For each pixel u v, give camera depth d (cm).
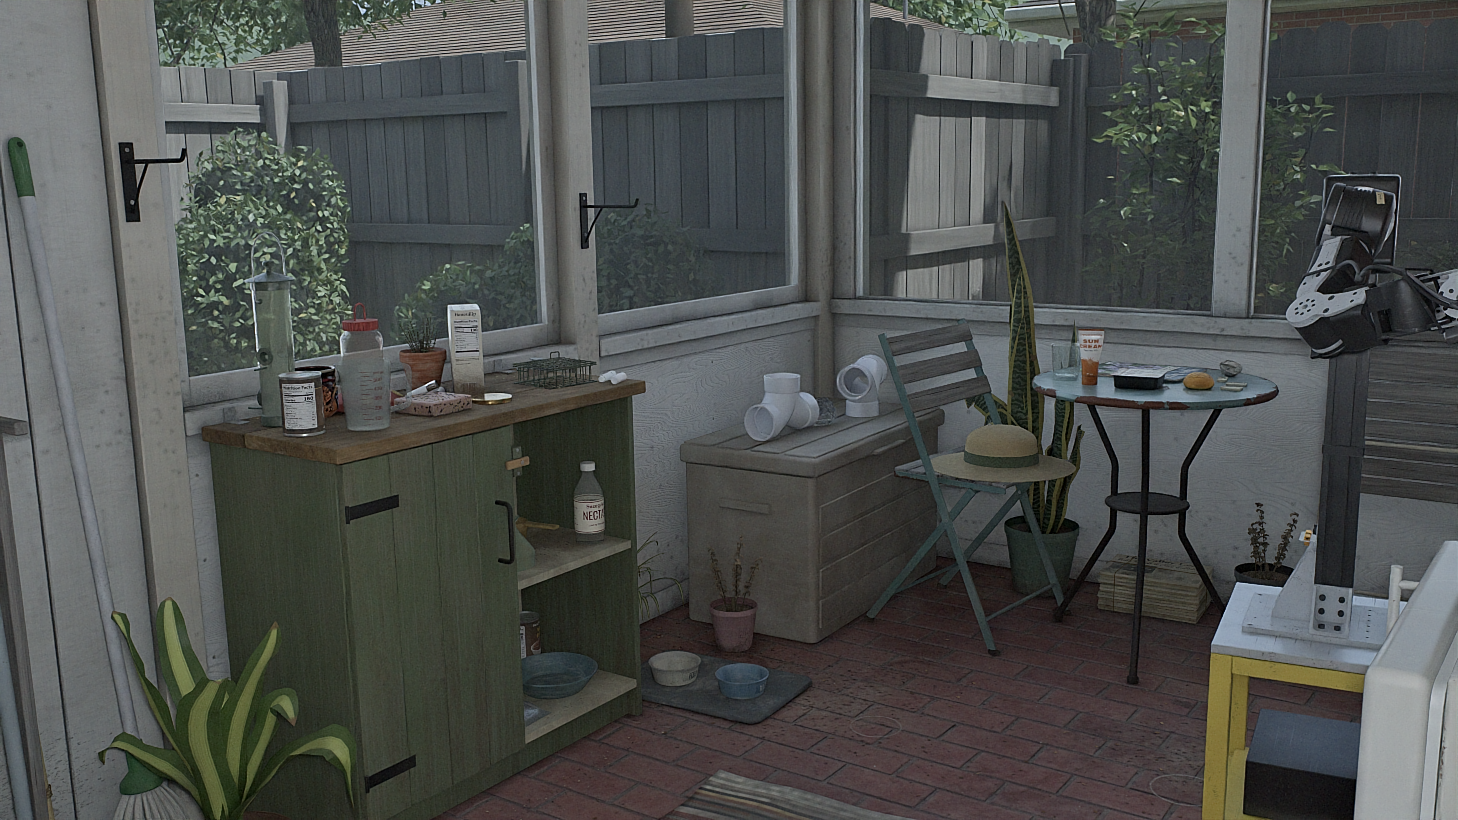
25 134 223.2
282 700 218.7
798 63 420.3
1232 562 380.0
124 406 242.3
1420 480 348.1
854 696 321.3
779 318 414.6
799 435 373.3
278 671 252.4
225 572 257.3
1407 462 339.9
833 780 277.6
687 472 369.3
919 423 397.7
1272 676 217.6
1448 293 173.1
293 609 246.4
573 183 331.9
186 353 258.9
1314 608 223.5
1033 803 266.3
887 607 385.4
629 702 312.5
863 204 439.0
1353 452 219.8
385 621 242.9
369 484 236.8
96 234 234.9
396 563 243.8
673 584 386.9
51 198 227.8
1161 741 293.6
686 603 392.0
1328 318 187.3
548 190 332.2
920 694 322.4
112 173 234.5
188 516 252.3
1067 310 394.5
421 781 254.0
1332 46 559.8
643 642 360.5
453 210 631.2
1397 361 340.0
